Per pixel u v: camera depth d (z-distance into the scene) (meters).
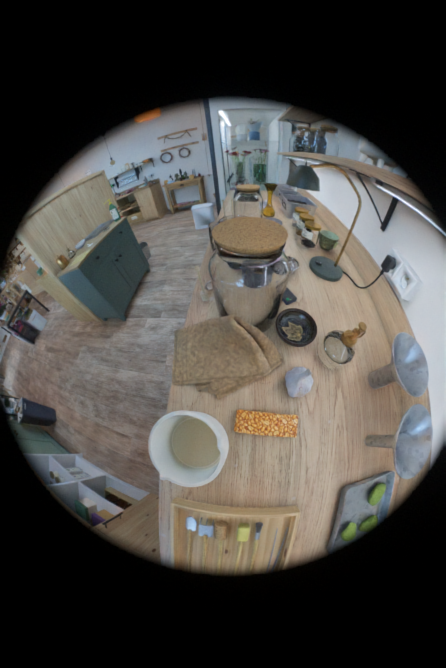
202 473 0.188
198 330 0.360
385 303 0.332
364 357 0.314
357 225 0.411
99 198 1.073
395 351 0.218
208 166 2.249
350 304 0.390
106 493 0.636
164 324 1.518
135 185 2.438
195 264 1.930
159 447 0.192
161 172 2.267
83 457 0.877
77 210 0.861
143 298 1.721
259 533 0.150
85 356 1.408
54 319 1.808
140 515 0.447
